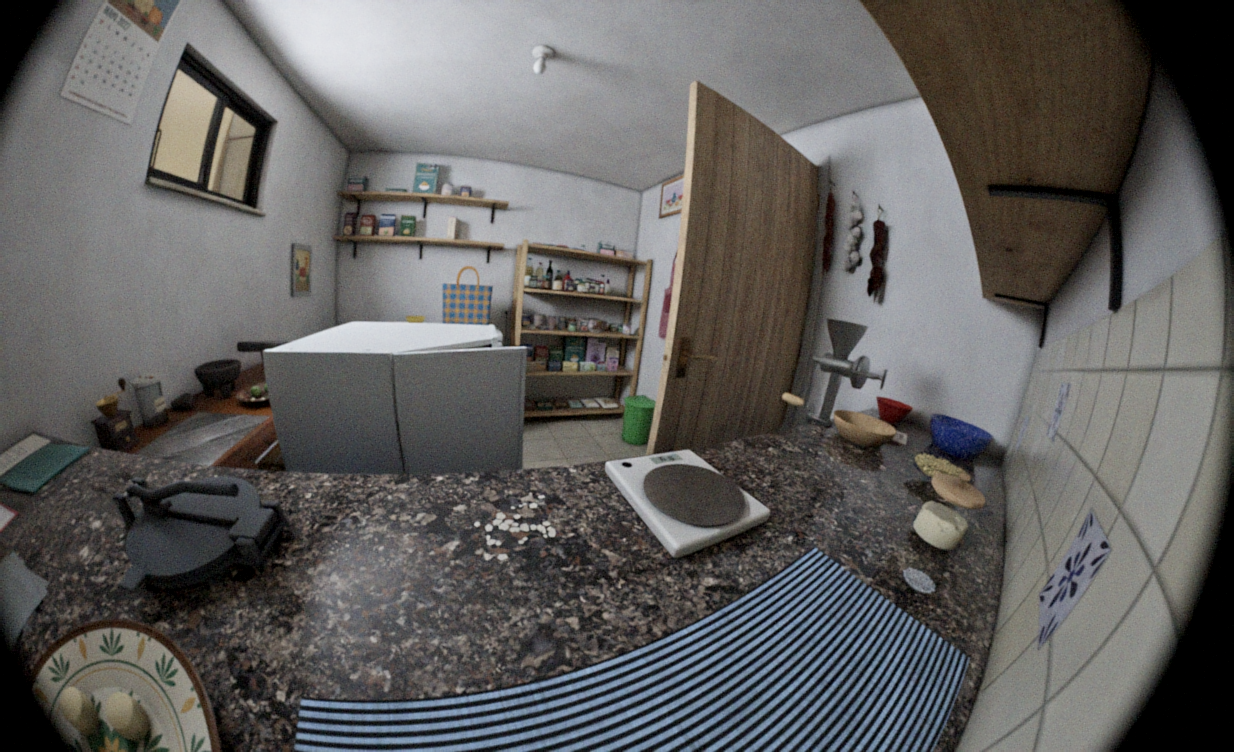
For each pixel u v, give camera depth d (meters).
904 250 0.871
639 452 2.412
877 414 0.953
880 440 0.606
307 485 0.320
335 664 0.131
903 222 0.853
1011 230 0.213
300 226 1.381
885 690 0.115
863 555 0.291
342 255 2.021
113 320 0.262
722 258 1.044
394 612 0.199
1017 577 0.122
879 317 1.010
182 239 0.512
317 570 0.208
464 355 0.776
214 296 0.748
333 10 0.494
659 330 2.578
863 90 0.755
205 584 0.124
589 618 0.234
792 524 0.373
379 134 1.623
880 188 0.916
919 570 0.239
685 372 1.095
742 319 1.163
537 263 2.685
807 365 1.368
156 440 0.360
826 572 0.274
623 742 0.123
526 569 0.285
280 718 0.069
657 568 0.302
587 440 2.536
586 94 1.321
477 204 2.282
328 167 1.543
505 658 0.184
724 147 0.929
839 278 1.180
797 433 0.727
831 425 0.803
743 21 0.653
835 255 1.186
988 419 0.579
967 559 0.223
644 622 0.233
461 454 0.838
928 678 0.104
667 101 1.300
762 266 1.144
